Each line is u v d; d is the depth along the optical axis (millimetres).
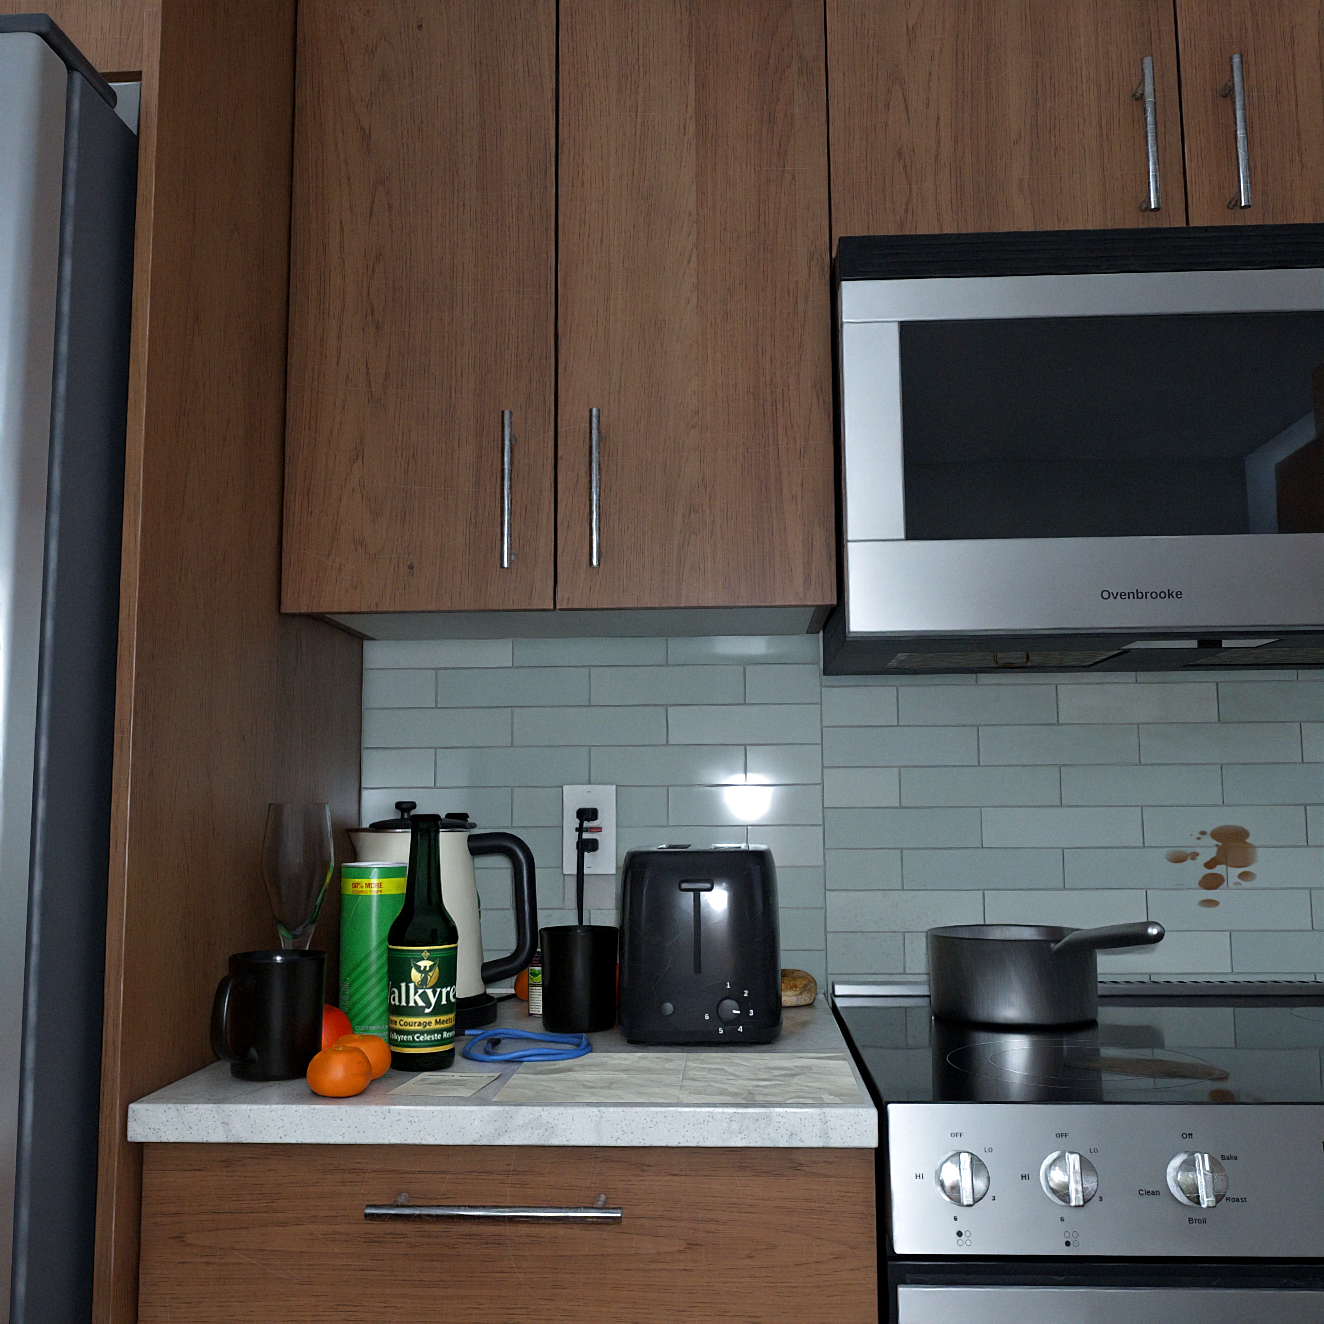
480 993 1430
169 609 1143
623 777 1696
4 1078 932
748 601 1386
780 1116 1018
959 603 1304
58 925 1009
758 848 1366
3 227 978
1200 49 1427
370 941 1300
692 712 1701
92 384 1074
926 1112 1018
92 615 1070
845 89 1444
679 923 1293
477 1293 1043
